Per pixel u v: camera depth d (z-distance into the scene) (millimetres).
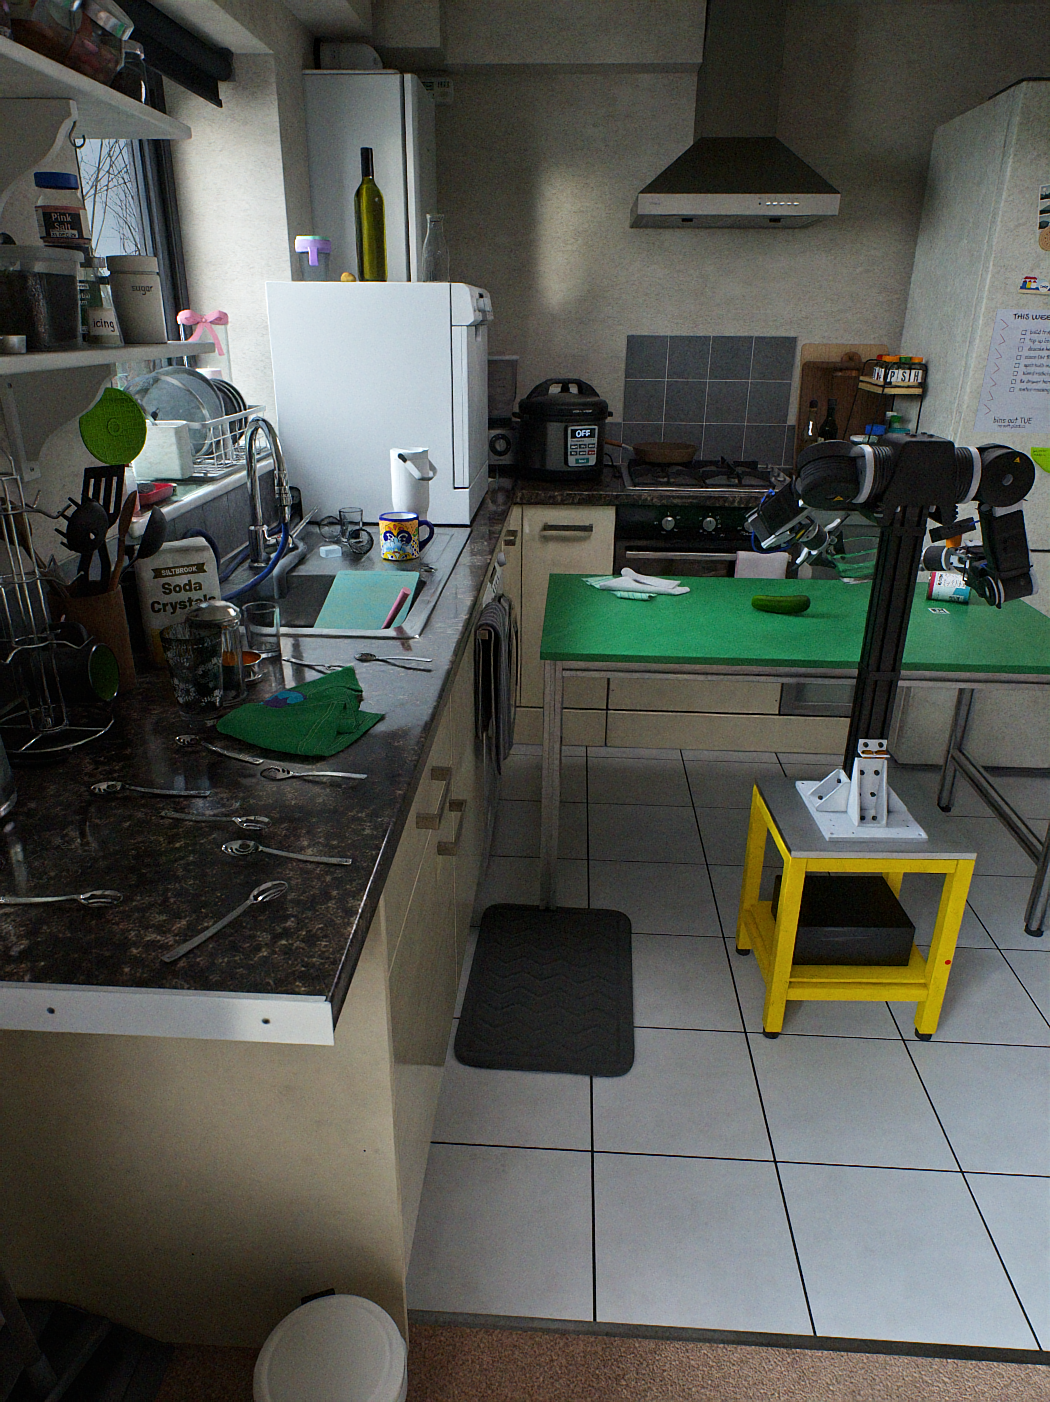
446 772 1444
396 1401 1105
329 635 1638
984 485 1671
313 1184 1257
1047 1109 1836
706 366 3403
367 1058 1165
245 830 1026
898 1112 1827
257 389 2727
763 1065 1938
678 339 3373
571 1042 1980
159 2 2012
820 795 1989
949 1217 1614
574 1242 1565
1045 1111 1832
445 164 3209
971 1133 1781
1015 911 2449
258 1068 1182
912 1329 1435
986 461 1663
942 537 1965
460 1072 1914
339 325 2308
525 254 3303
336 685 1375
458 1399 1337
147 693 1391
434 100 3105
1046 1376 1373
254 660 1445
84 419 1394
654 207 2799
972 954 2282
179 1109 1218
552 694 2182
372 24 2815
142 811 1063
